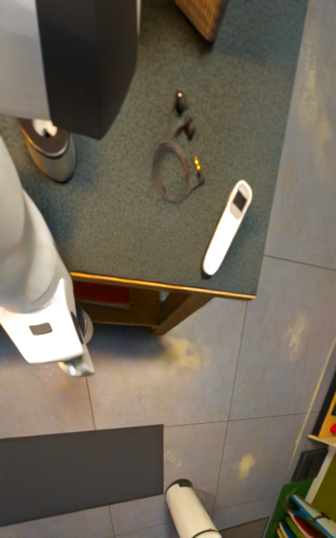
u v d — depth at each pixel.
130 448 1.362
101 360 1.070
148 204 0.306
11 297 0.132
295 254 1.143
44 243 0.125
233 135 0.302
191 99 0.274
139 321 0.826
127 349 1.086
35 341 0.168
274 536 2.663
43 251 0.126
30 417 1.084
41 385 1.033
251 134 0.308
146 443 1.385
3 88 0.087
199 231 0.341
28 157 0.253
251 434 1.677
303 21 0.274
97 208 0.291
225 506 2.016
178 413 1.364
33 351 0.172
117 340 1.051
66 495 1.368
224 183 0.323
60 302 0.158
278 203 1.007
